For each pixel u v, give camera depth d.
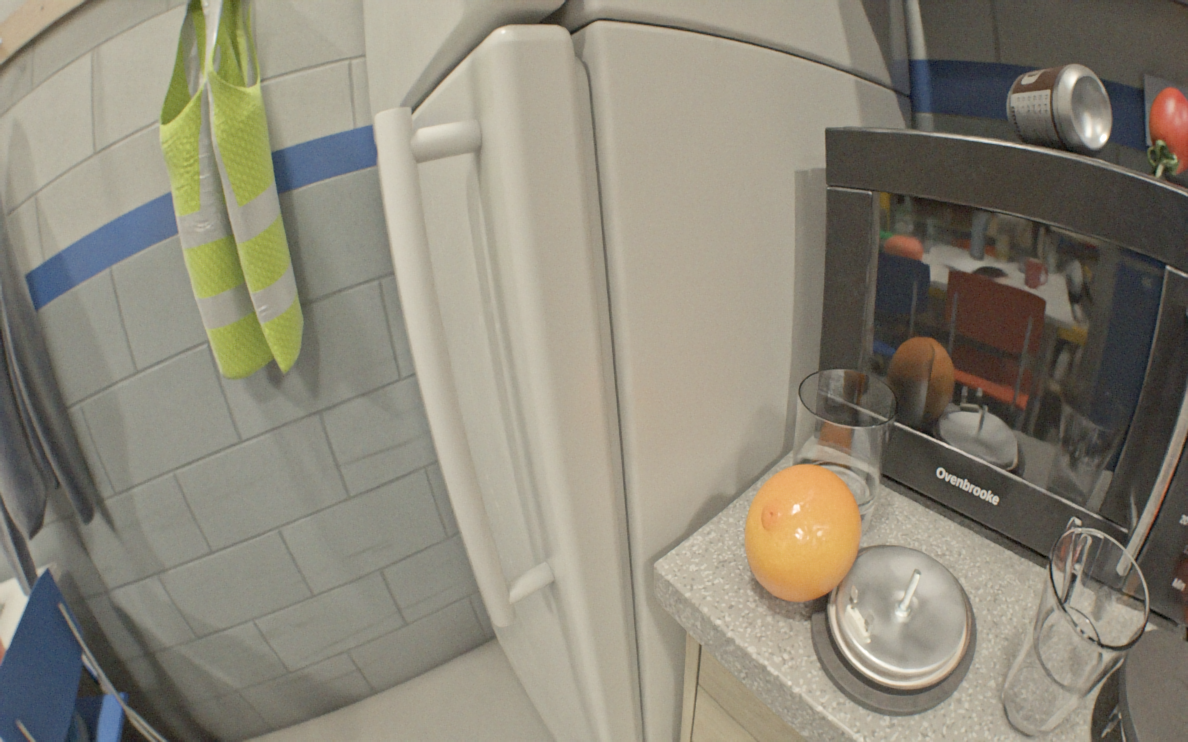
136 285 0.512
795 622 0.247
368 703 0.969
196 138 0.459
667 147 0.269
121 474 0.519
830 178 0.316
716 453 0.371
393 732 0.898
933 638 0.184
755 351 0.372
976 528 0.260
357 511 0.897
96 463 0.472
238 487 0.713
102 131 0.390
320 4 0.620
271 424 0.747
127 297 0.501
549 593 0.377
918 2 0.453
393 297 0.863
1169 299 0.094
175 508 0.616
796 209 0.369
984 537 0.249
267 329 0.603
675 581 0.299
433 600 1.063
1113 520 0.138
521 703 1.012
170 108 0.442
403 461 0.946
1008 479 0.224
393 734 0.893
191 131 0.449
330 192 0.738
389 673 1.017
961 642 0.179
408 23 0.343
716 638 0.265
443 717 0.961
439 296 0.445
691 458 0.352
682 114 0.271
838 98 0.384
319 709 0.891
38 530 0.277
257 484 0.741
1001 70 0.380
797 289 0.395
